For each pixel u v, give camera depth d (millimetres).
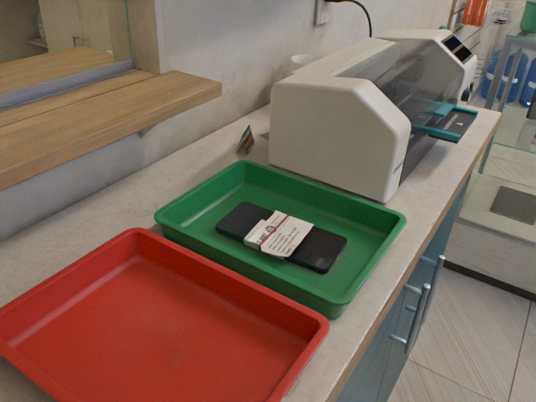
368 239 618
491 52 3814
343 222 649
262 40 948
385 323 780
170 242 537
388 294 537
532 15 1431
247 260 515
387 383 1129
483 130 962
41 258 563
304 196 676
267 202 685
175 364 438
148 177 740
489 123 996
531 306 1777
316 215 661
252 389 419
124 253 550
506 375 1503
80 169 664
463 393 1440
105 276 531
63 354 442
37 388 415
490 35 3478
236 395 413
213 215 650
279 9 965
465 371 1510
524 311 1753
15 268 546
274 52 1002
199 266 514
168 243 535
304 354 410
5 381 419
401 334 1042
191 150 827
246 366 439
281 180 689
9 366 433
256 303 485
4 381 419
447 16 2184
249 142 837
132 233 552
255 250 588
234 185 711
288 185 685
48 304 476
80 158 658
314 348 416
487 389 1456
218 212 657
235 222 619
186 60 777
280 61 1035
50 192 633
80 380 419
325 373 441
